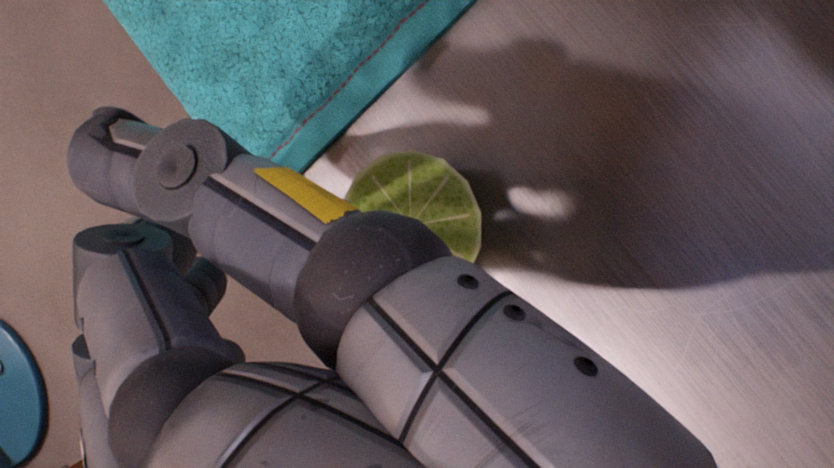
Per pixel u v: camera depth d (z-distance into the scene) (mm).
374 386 61
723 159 153
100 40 1126
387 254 70
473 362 58
